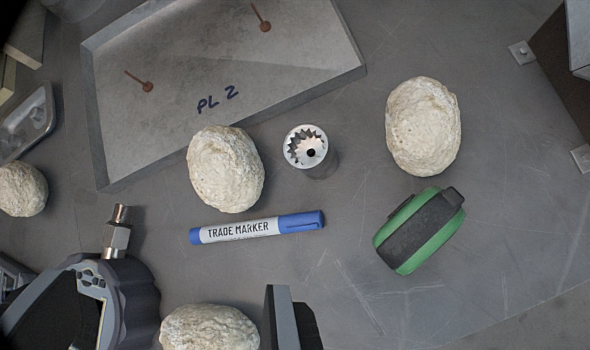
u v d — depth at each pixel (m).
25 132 0.391
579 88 0.261
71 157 0.372
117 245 0.304
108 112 0.374
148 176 0.347
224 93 0.350
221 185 0.270
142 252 0.331
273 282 0.304
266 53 0.352
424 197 0.232
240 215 0.322
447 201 0.236
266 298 0.094
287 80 0.341
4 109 0.420
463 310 0.274
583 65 0.222
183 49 0.372
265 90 0.343
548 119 0.293
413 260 0.222
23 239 0.364
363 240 0.299
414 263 0.222
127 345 0.276
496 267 0.277
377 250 0.236
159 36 0.383
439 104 0.250
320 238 0.305
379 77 0.327
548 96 0.297
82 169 0.365
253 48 0.356
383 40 0.334
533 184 0.284
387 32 0.335
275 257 0.308
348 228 0.303
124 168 0.354
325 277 0.298
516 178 0.288
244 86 0.348
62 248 0.350
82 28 0.415
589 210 0.272
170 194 0.339
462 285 0.278
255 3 0.368
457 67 0.316
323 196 0.312
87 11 0.409
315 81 0.336
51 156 0.379
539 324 1.002
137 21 0.391
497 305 0.271
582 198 0.275
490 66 0.311
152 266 0.327
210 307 0.274
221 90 0.352
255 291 0.305
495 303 0.271
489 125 0.300
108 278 0.273
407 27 0.333
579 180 0.278
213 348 0.239
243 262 0.312
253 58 0.353
